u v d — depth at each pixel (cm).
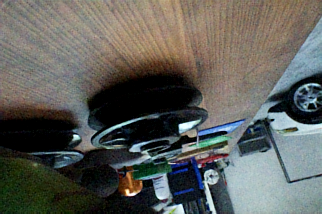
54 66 13.8
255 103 36.9
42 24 10.5
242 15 13.6
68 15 10.4
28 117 20.0
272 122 408.7
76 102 19.5
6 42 11.0
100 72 15.8
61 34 11.4
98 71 15.6
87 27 11.4
